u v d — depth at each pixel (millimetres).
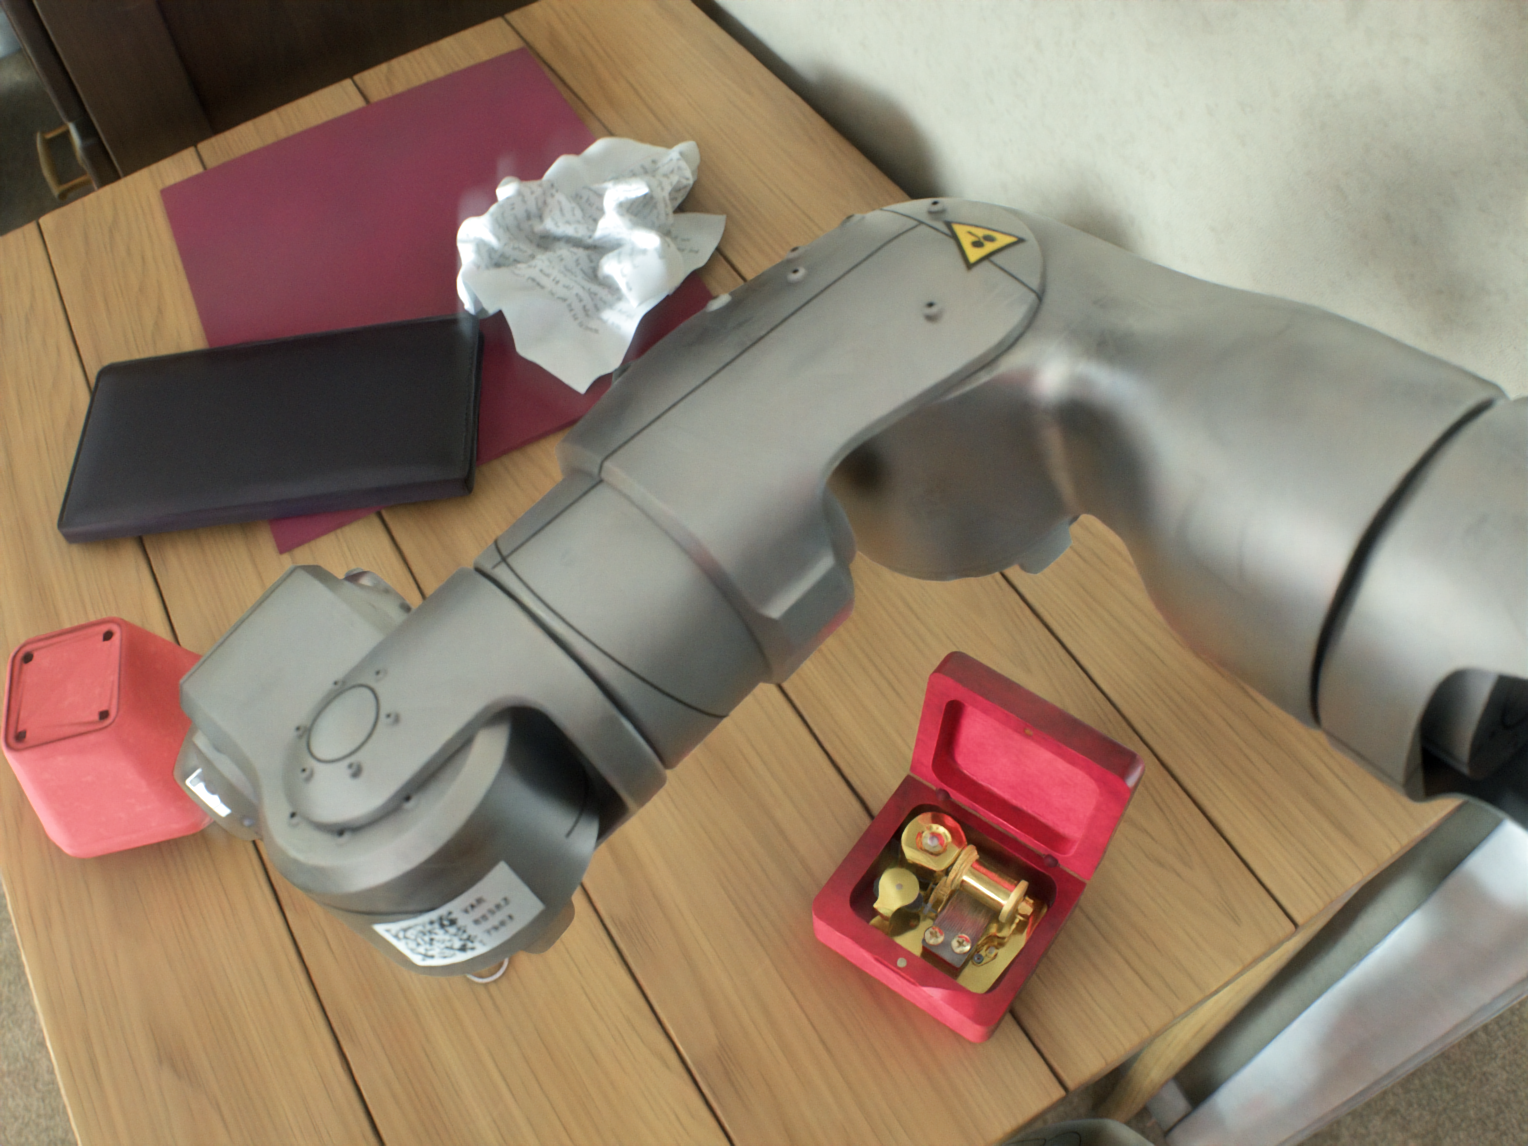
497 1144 488
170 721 533
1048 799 502
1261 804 543
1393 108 440
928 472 260
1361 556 192
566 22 901
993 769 513
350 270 763
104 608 643
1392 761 193
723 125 819
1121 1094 1049
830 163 791
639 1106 493
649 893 542
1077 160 630
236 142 855
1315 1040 795
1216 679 578
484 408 692
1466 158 421
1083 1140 521
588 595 241
